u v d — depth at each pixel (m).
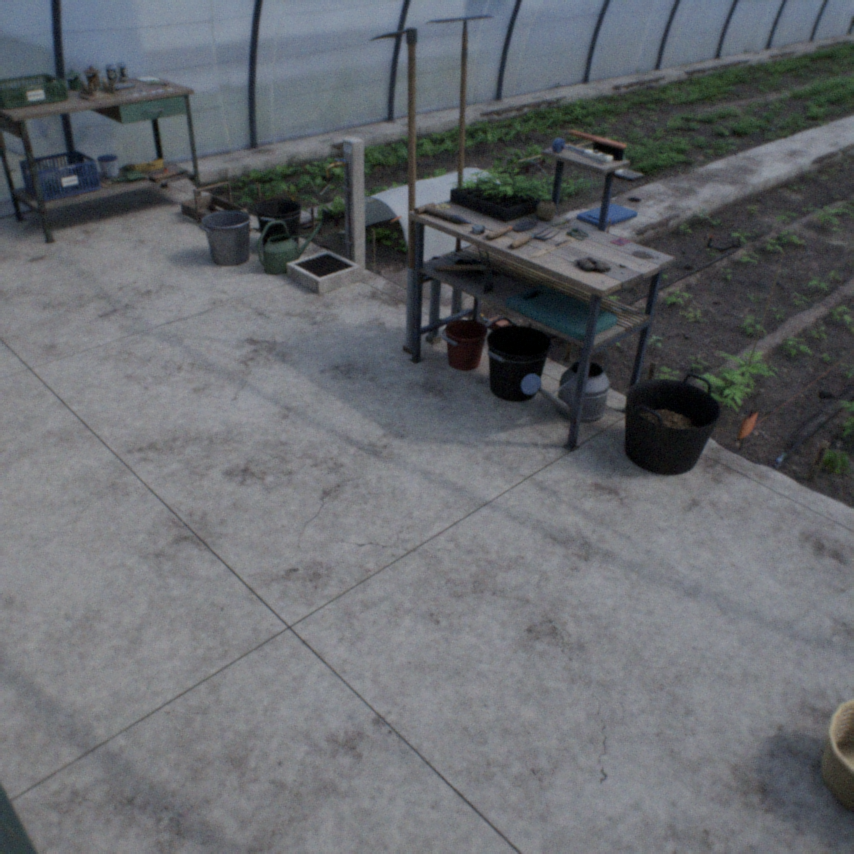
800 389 4.119
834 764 2.060
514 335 3.762
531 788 2.114
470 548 2.872
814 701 2.364
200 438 3.378
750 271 5.308
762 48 12.280
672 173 7.097
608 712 2.317
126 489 3.086
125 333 4.121
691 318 4.696
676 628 2.588
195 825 2.002
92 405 3.561
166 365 3.866
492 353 3.559
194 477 3.160
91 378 3.749
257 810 2.041
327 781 2.114
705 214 6.185
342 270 4.633
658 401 3.436
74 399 3.597
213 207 5.573
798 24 12.705
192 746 2.186
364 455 3.313
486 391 3.754
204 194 5.933
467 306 4.613
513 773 2.149
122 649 2.451
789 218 6.260
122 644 2.467
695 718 2.306
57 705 2.278
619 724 2.284
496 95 8.687
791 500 3.149
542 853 1.970
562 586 2.729
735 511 3.084
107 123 5.929
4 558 2.757
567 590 2.715
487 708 2.317
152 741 2.194
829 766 2.099
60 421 3.451
